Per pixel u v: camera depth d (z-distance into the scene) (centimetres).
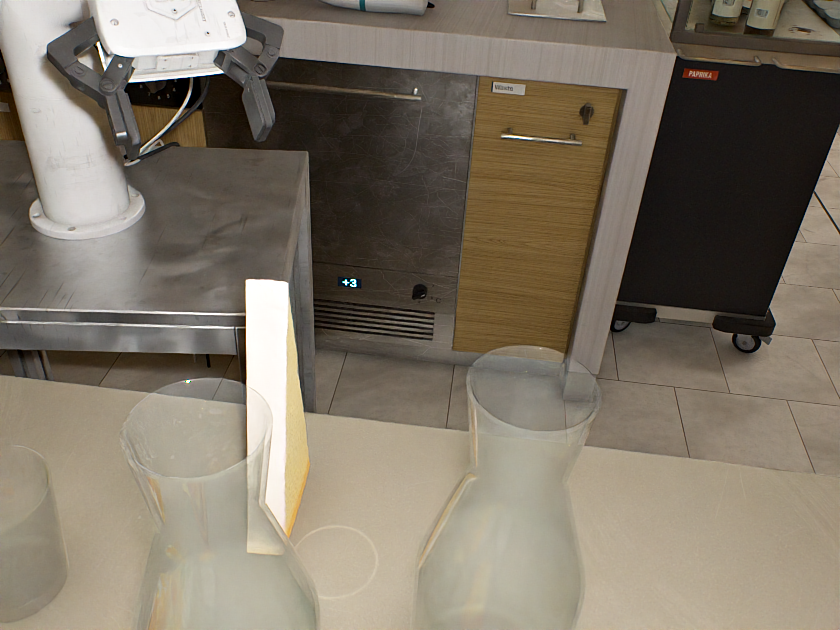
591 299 187.1
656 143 190.4
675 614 54.5
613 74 155.8
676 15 173.4
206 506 59.9
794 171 190.4
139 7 54.7
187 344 79.6
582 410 203.8
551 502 62.0
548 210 178.1
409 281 193.8
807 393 214.2
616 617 54.1
